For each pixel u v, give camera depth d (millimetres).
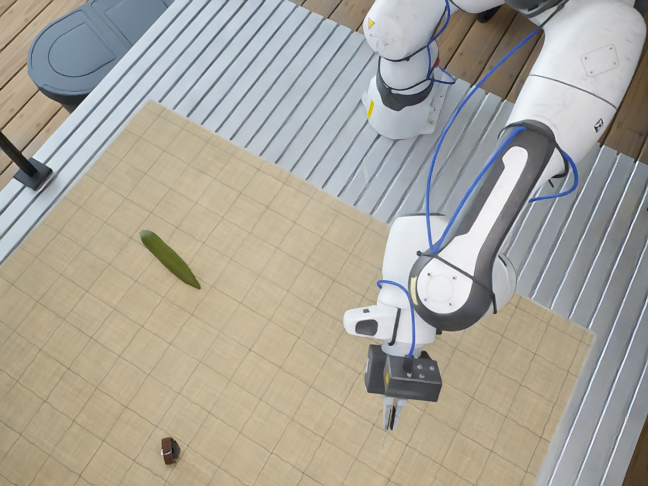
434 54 1054
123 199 1197
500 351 1074
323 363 1065
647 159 2215
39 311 1104
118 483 985
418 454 1003
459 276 618
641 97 2329
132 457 1001
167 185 1210
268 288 1122
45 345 1078
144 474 991
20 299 1113
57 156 1239
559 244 1160
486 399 1040
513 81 2358
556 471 994
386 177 1219
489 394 1043
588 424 1024
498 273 667
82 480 987
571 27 622
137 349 1075
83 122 1285
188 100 1296
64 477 988
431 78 1099
